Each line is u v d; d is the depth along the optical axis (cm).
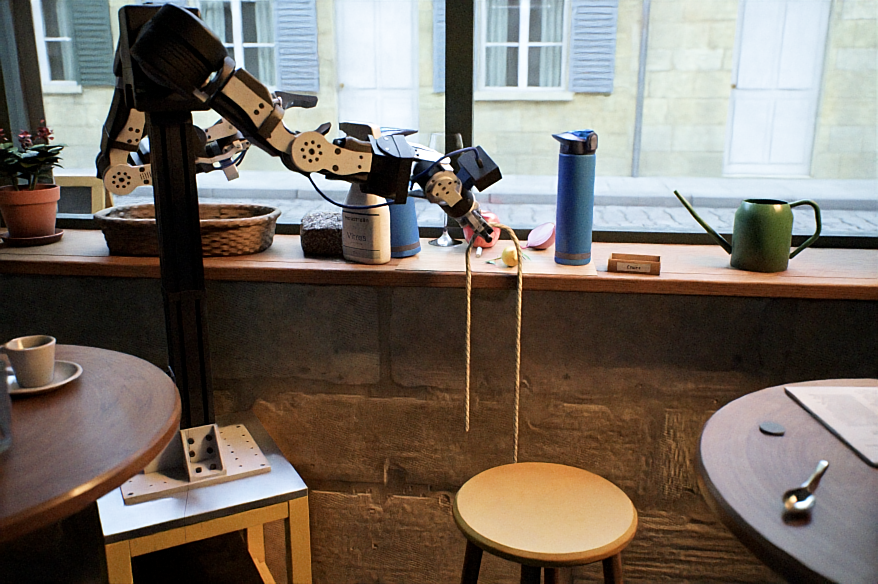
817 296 141.8
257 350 163.3
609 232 175.2
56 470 83.4
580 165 147.8
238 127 116.1
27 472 83.0
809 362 150.4
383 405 163.2
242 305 160.9
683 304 150.7
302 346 161.7
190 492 132.1
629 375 155.3
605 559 129.0
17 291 166.0
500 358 157.6
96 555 181.4
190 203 129.8
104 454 86.9
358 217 153.2
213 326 163.0
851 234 170.9
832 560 68.2
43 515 77.0
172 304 131.4
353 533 171.8
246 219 158.3
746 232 148.7
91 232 185.8
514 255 149.7
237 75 112.2
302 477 170.2
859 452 86.9
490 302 155.2
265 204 175.4
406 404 162.6
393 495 168.6
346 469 167.9
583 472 141.3
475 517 126.9
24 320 167.7
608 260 148.6
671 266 153.5
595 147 147.1
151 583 144.7
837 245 170.3
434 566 171.5
